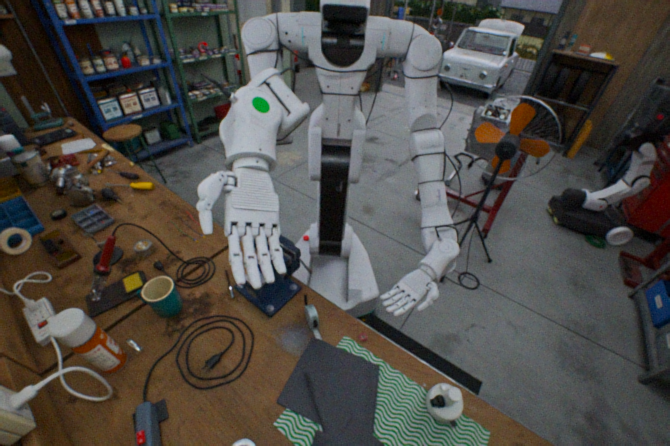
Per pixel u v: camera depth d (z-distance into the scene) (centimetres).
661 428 128.0
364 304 143.0
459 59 547.1
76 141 147.1
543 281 203.6
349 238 129.2
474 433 55.8
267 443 53.2
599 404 137.5
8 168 115.0
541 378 148.3
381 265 208.4
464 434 55.7
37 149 137.9
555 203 261.0
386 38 71.2
